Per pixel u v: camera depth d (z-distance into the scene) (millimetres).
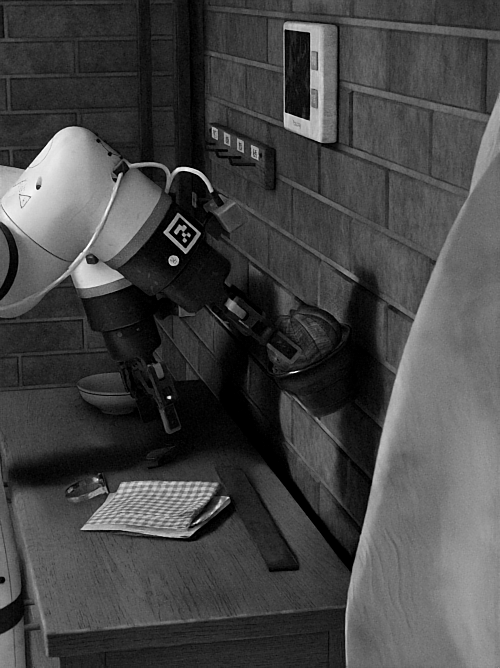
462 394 1110
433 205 1589
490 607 1123
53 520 2034
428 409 1119
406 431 1126
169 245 1721
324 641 1775
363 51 1796
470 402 1110
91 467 2253
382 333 1785
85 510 2071
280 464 2330
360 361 1880
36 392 2661
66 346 3483
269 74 2260
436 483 1134
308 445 2153
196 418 2497
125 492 2099
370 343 1834
